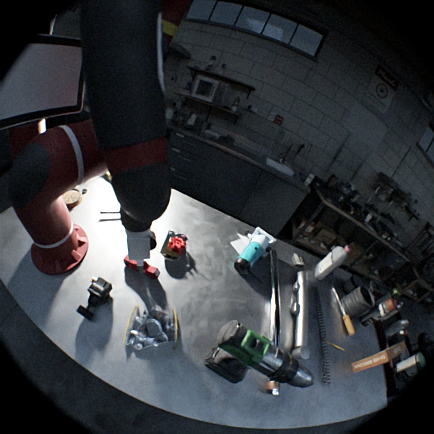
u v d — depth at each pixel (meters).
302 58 1.451
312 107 1.757
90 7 0.057
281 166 2.169
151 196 0.206
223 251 0.665
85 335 0.266
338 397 0.279
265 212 2.069
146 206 0.213
